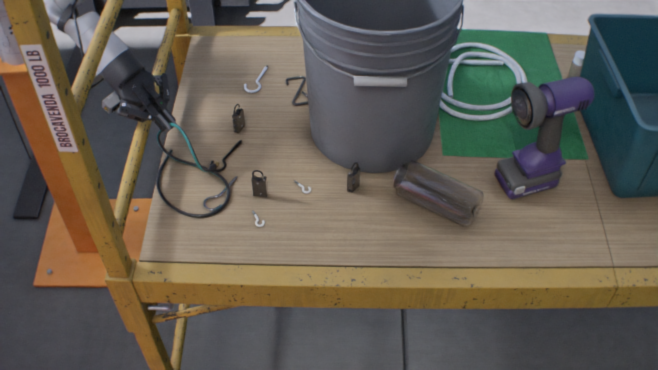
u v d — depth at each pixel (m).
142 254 1.313
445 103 1.577
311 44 1.267
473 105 1.557
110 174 2.590
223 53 1.692
